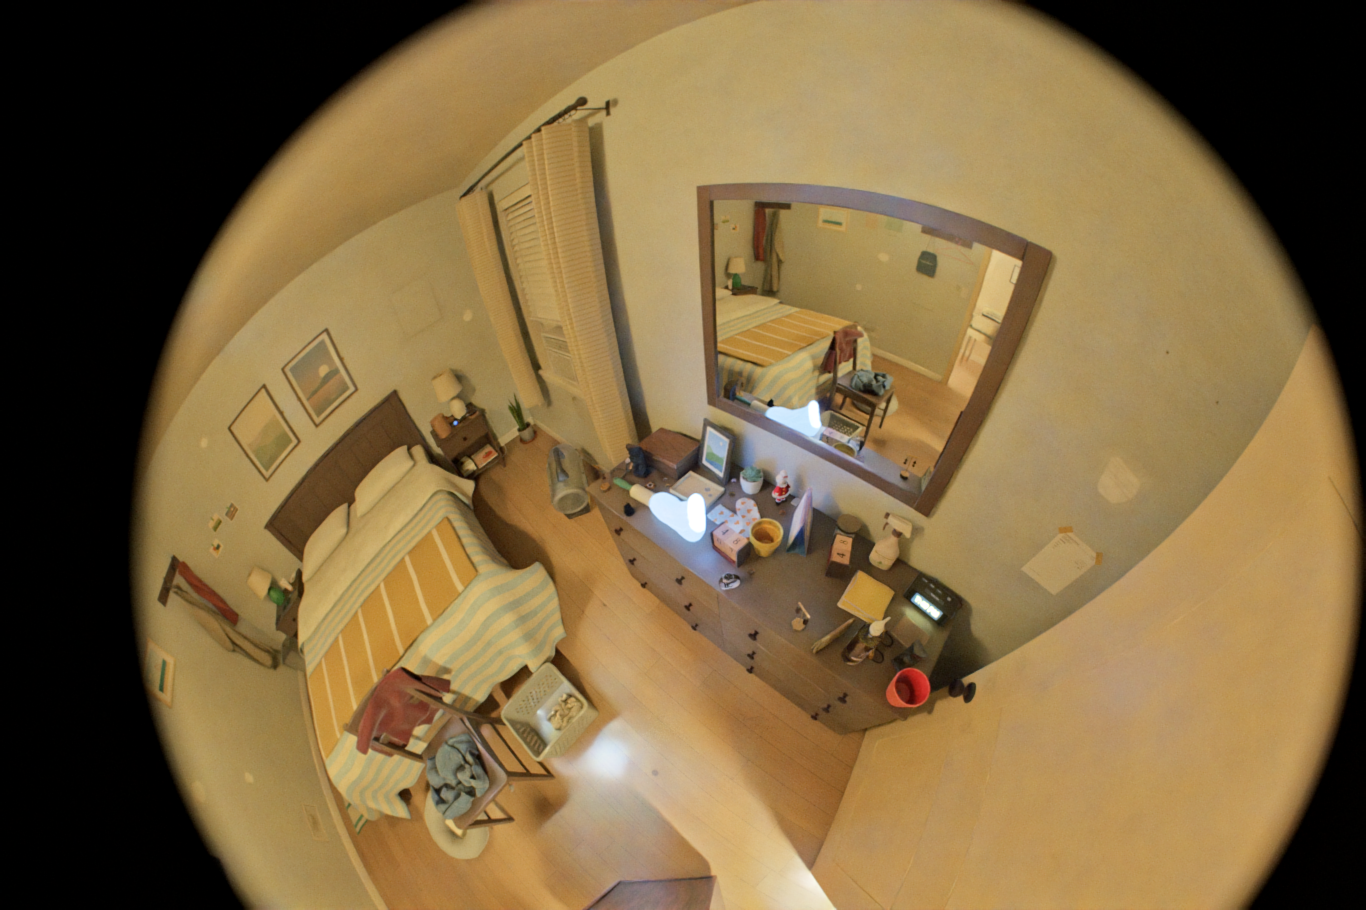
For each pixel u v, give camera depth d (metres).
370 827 0.847
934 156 0.298
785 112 0.342
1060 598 0.771
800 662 1.078
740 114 0.377
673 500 1.191
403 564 1.273
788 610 1.041
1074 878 0.179
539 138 0.438
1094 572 0.642
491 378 2.315
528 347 1.925
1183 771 0.118
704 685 1.684
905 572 1.119
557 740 1.268
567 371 1.727
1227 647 0.118
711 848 1.221
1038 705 0.489
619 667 1.717
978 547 0.900
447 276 1.426
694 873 1.141
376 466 1.624
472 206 0.870
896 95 0.213
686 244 0.780
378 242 0.768
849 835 1.033
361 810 0.701
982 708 0.691
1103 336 0.340
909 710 0.862
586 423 2.126
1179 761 0.132
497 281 1.317
